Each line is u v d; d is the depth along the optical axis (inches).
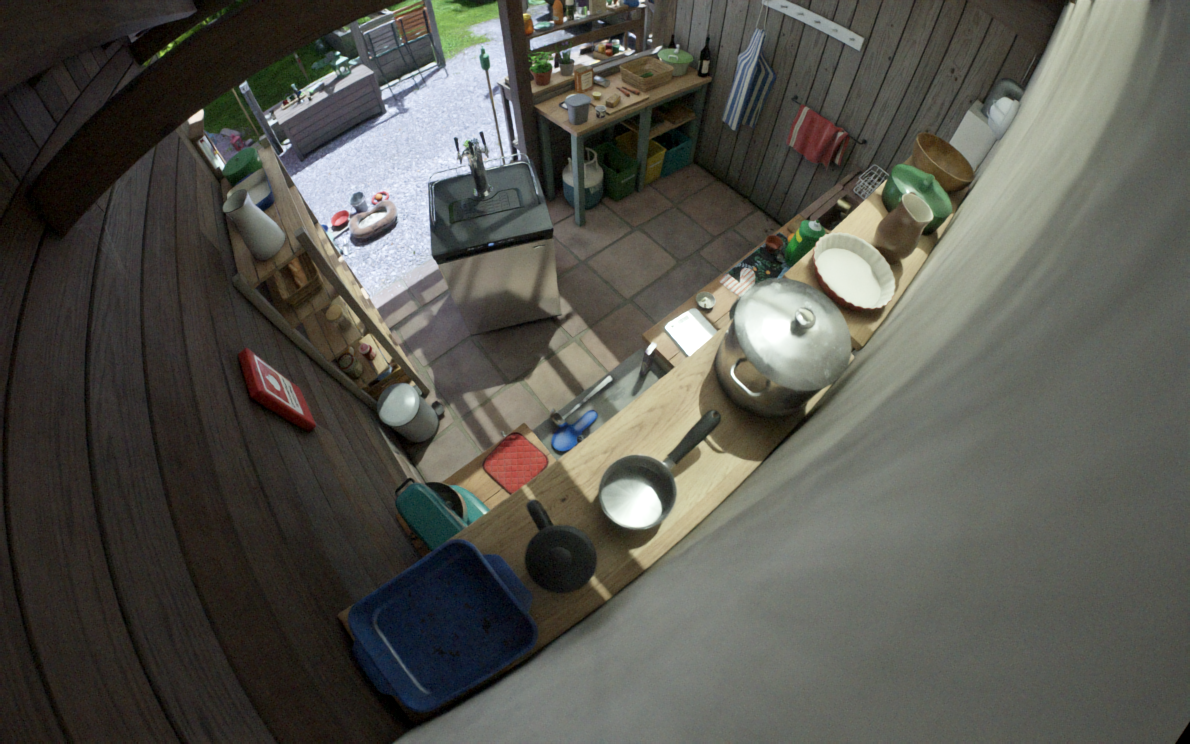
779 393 28.16
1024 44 37.64
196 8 36.26
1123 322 2.49
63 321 13.45
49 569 6.17
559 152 123.23
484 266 87.30
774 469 23.19
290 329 62.24
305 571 26.99
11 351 8.33
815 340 27.29
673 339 69.91
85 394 13.94
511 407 102.69
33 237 11.36
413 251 126.65
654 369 71.87
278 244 53.79
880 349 24.19
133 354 20.39
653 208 131.25
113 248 19.93
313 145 153.33
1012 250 9.51
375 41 149.48
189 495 19.50
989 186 24.96
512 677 20.97
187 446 22.25
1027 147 15.91
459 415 101.99
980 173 43.38
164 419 21.03
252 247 51.03
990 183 25.41
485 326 106.67
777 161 113.23
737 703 4.54
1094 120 5.50
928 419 7.93
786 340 27.40
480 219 84.28
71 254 15.64
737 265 76.55
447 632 25.75
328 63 202.31
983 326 8.38
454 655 24.94
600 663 12.16
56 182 12.30
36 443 8.54
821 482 12.16
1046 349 4.44
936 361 10.60
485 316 102.93
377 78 174.68
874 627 3.78
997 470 3.93
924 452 6.82
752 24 87.96
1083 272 4.16
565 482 30.97
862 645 3.66
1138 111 2.65
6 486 5.65
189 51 15.11
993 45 43.87
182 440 22.01
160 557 13.75
